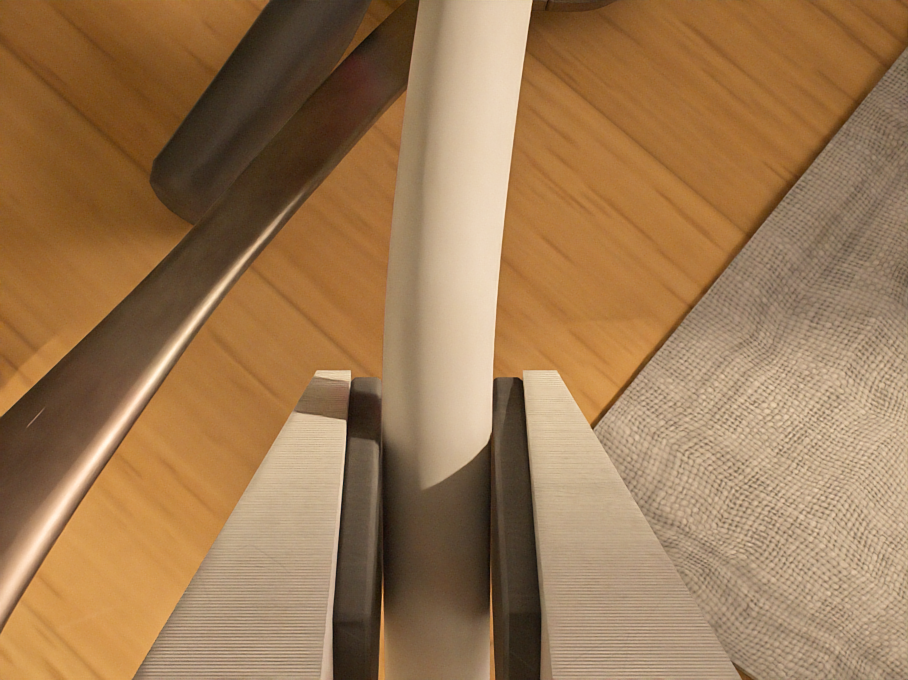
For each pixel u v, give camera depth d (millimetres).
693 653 125
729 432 261
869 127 283
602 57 284
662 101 282
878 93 285
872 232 276
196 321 234
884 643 252
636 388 263
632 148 279
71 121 272
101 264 264
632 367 265
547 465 148
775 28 289
